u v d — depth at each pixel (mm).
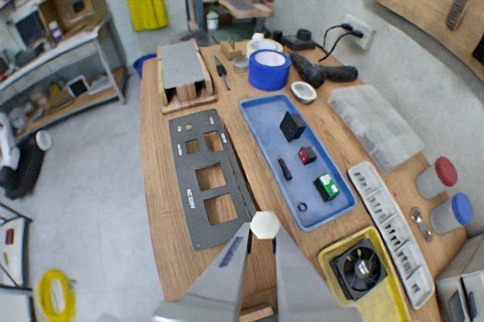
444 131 339
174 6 1583
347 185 343
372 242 297
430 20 252
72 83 1438
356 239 304
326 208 340
